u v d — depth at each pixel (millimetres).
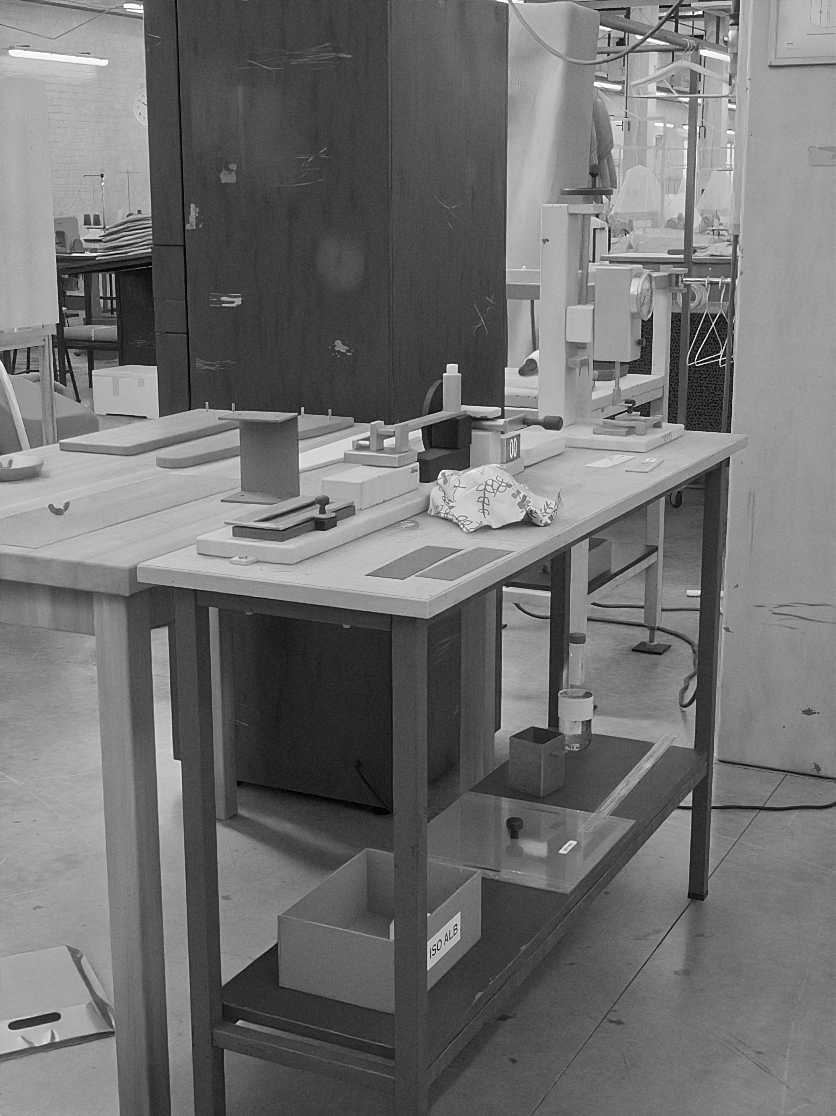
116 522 2183
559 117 5036
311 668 3372
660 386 4399
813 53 3288
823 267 3376
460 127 3318
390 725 3314
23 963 2700
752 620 3608
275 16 3090
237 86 3158
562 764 2737
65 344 9860
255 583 1788
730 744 3695
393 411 3175
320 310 3182
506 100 3513
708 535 2838
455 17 3245
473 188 3406
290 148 3135
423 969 1855
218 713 3322
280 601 1816
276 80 3118
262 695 3443
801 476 3490
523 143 5147
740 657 3640
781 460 3502
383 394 3158
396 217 3102
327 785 3417
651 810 2643
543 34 5027
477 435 2357
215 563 1858
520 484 2134
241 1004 2015
